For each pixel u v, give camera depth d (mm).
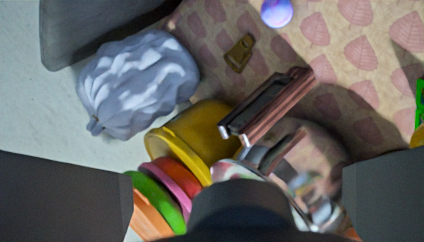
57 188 93
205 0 663
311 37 557
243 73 710
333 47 541
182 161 739
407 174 95
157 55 758
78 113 880
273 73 616
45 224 88
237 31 654
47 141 851
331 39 536
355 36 508
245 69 699
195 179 730
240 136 542
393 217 102
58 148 855
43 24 646
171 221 687
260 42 633
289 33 580
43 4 593
